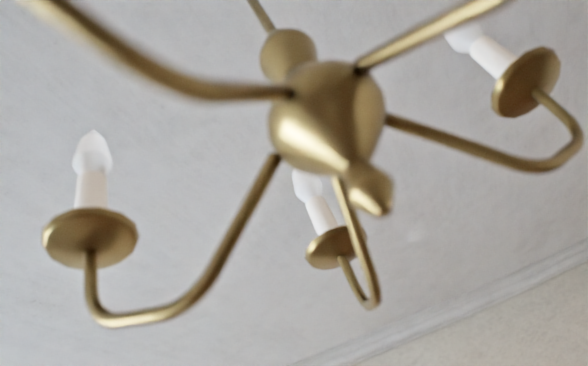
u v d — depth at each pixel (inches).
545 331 78.93
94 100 29.88
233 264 50.22
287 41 11.47
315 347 78.05
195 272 48.85
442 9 33.98
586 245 86.56
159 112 32.37
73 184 34.45
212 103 6.12
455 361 78.63
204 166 37.74
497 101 13.45
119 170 35.03
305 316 67.08
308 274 57.83
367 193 8.13
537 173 10.06
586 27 40.77
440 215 57.98
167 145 34.81
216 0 27.74
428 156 47.50
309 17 30.80
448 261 69.85
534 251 80.43
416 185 50.87
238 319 60.47
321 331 73.55
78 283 43.52
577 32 40.87
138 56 4.93
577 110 50.89
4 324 44.36
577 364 73.85
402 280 69.30
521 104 13.60
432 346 81.24
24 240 36.86
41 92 28.01
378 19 32.79
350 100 8.93
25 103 28.12
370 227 54.34
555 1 37.01
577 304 81.03
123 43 4.83
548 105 12.67
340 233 15.95
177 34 28.52
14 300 42.10
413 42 7.80
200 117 33.91
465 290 82.52
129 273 45.07
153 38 28.16
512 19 37.02
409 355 80.88
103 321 9.98
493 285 84.17
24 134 29.73
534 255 82.04
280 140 9.54
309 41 11.79
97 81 28.95
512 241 72.96
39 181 33.06
